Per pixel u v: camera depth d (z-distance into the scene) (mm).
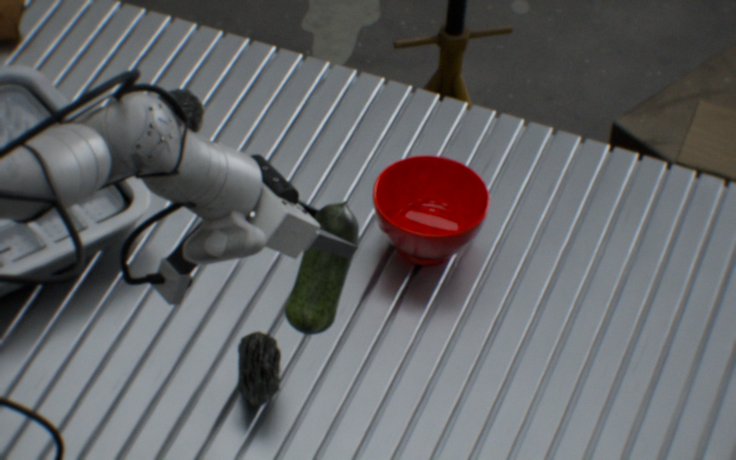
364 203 2574
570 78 4184
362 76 2758
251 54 2780
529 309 2453
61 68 2737
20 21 2807
